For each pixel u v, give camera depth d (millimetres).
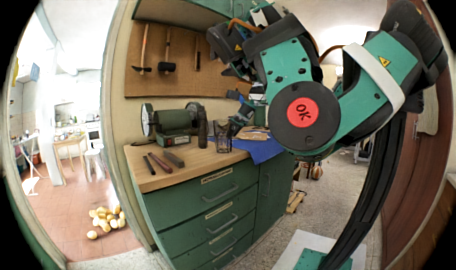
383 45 65
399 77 56
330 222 1025
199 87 926
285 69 117
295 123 97
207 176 484
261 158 621
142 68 590
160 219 362
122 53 547
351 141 113
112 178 704
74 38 957
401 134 150
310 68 103
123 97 609
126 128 645
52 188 859
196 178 451
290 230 1042
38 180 743
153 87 707
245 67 314
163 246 378
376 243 535
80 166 1864
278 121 106
